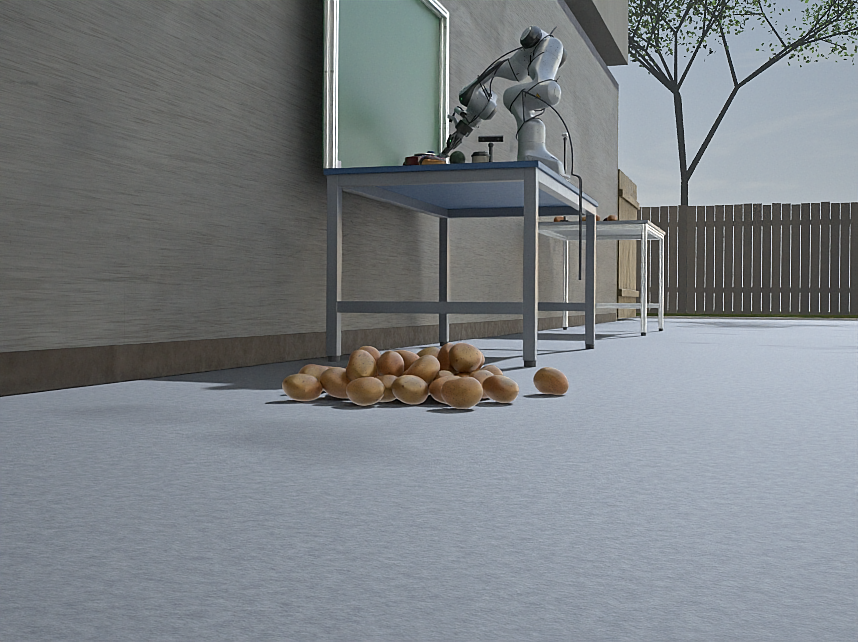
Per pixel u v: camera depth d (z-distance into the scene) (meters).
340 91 3.735
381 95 4.158
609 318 11.189
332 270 3.597
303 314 3.706
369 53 4.019
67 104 2.425
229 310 3.189
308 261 3.742
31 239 2.311
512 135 6.768
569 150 8.777
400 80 4.385
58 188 2.399
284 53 3.531
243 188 3.265
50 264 2.376
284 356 3.556
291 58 3.584
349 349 4.118
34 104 2.313
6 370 2.234
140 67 2.711
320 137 3.830
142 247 2.733
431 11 4.807
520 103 3.917
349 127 3.825
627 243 12.521
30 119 2.301
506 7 6.578
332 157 3.580
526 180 3.370
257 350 3.364
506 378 2.157
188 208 2.952
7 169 2.233
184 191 2.930
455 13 5.488
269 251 3.444
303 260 3.701
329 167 3.594
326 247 3.895
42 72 2.337
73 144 2.450
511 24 6.713
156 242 2.797
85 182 2.496
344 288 4.069
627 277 12.555
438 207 4.775
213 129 3.080
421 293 4.991
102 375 2.567
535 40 4.048
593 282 4.702
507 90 3.967
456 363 2.273
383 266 4.485
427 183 3.494
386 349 4.595
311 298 3.771
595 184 10.168
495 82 6.325
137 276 2.713
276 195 3.488
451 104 5.435
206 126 3.041
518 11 6.902
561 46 4.013
